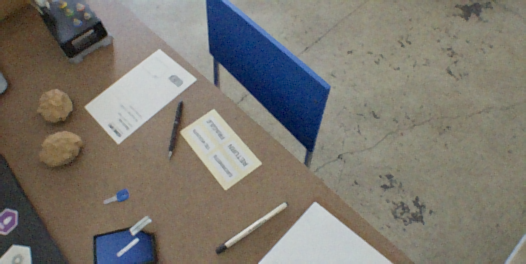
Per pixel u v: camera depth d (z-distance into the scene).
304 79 0.778
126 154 0.770
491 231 1.332
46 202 0.728
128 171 0.750
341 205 0.679
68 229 0.696
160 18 2.049
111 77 0.880
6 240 0.670
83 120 0.823
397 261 0.618
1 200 0.714
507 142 1.507
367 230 0.652
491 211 1.370
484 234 1.329
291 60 0.782
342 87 1.715
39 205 0.726
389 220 1.392
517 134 1.521
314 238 0.650
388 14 1.926
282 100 0.890
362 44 1.835
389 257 0.622
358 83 1.719
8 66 0.933
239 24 0.878
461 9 1.910
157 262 0.653
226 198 0.705
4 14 1.025
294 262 0.632
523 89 1.631
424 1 1.958
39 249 0.657
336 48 1.835
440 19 1.883
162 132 0.790
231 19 0.896
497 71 1.692
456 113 1.598
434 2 1.949
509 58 1.725
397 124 1.595
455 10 1.909
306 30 1.911
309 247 0.643
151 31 0.946
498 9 1.892
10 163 0.782
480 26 1.840
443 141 1.536
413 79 1.706
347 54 1.810
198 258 0.652
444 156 1.502
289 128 0.927
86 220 0.703
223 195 0.708
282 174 0.720
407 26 1.874
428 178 1.461
